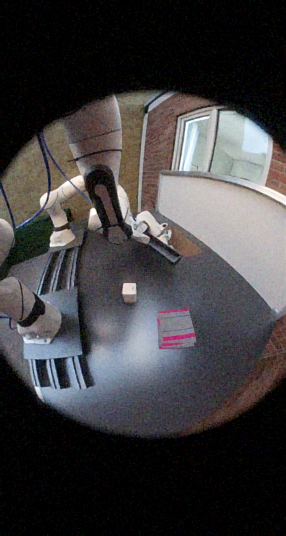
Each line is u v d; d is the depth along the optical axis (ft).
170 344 1.043
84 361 0.780
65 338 0.812
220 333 1.146
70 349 0.743
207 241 2.839
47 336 0.694
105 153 0.385
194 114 1.277
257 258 1.630
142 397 0.588
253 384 0.877
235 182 1.459
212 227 2.547
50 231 4.714
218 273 2.044
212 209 2.362
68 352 0.712
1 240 0.279
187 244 2.767
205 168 2.349
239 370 0.712
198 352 0.981
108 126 0.247
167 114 1.870
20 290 0.485
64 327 0.898
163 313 1.322
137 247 2.445
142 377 0.763
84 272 1.738
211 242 2.717
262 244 1.468
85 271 1.758
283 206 0.845
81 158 0.362
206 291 1.682
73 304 1.135
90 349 0.901
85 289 1.490
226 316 1.336
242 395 0.787
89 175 0.434
